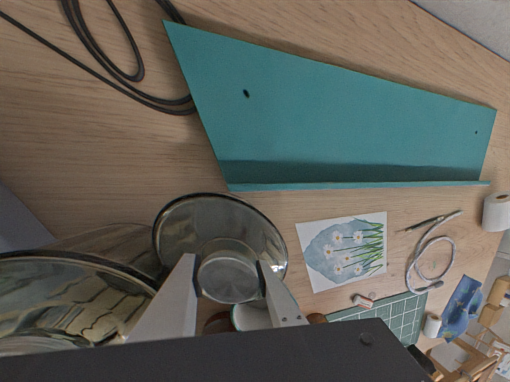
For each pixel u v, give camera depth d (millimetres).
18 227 157
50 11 139
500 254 690
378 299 468
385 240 391
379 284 444
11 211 156
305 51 211
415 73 274
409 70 268
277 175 239
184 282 95
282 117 216
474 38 292
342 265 368
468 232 519
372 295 450
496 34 284
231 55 178
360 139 266
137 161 190
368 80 239
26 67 144
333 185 252
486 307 2946
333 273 366
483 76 327
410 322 587
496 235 599
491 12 250
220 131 197
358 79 233
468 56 299
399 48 251
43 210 177
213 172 220
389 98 260
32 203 172
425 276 518
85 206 187
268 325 287
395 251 420
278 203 267
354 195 315
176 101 183
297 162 243
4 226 148
